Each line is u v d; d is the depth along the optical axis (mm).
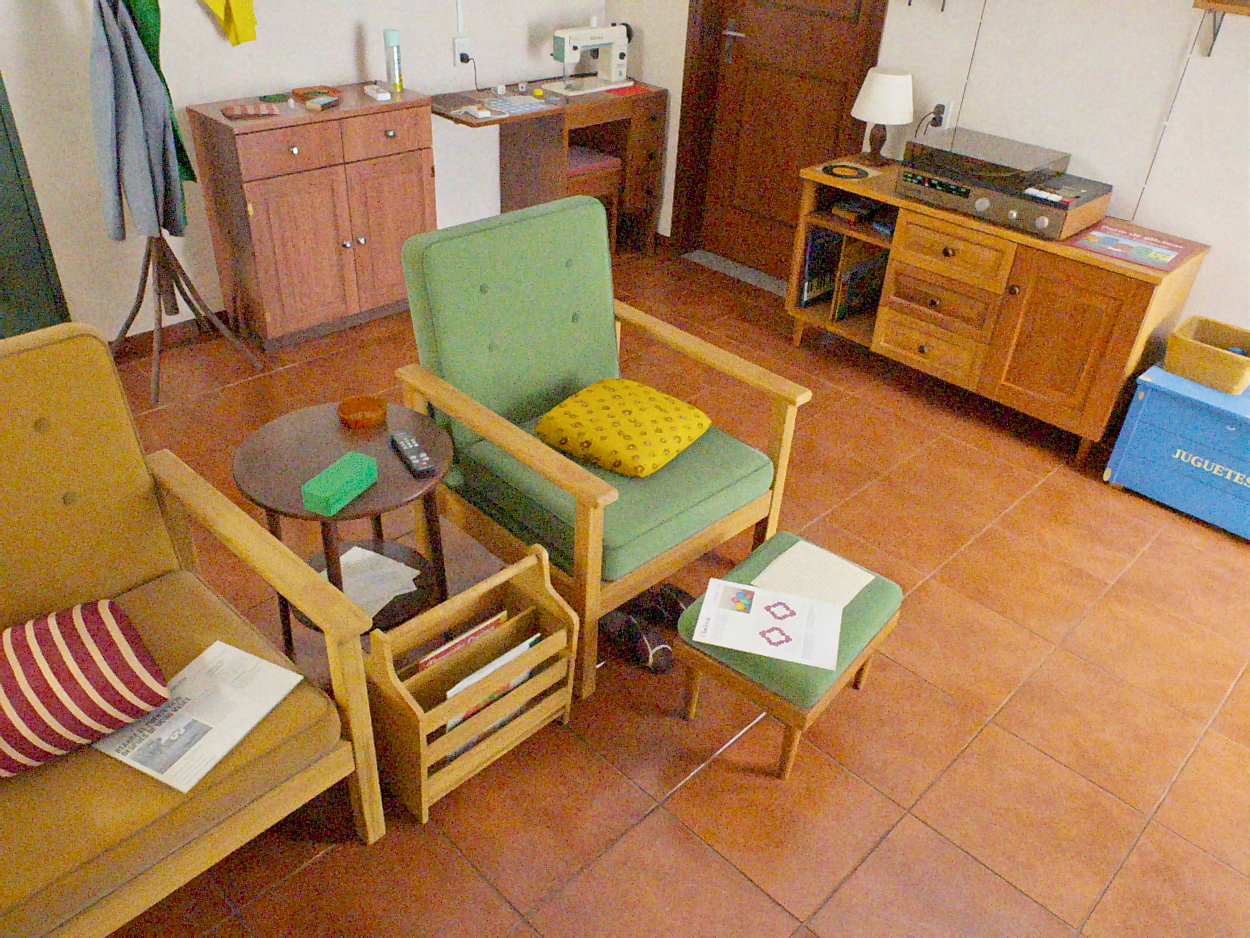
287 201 3461
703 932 1843
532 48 4362
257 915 1825
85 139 3223
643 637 2420
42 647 1647
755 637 2049
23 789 1526
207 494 1908
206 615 1875
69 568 1852
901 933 1863
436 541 2221
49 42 3035
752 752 2213
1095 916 1915
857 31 3884
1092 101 3233
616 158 4467
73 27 3064
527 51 4350
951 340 3428
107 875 1464
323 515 1914
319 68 3694
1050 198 3038
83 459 1823
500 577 1996
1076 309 3080
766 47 4203
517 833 2003
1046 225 3052
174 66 3324
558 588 2228
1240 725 2363
